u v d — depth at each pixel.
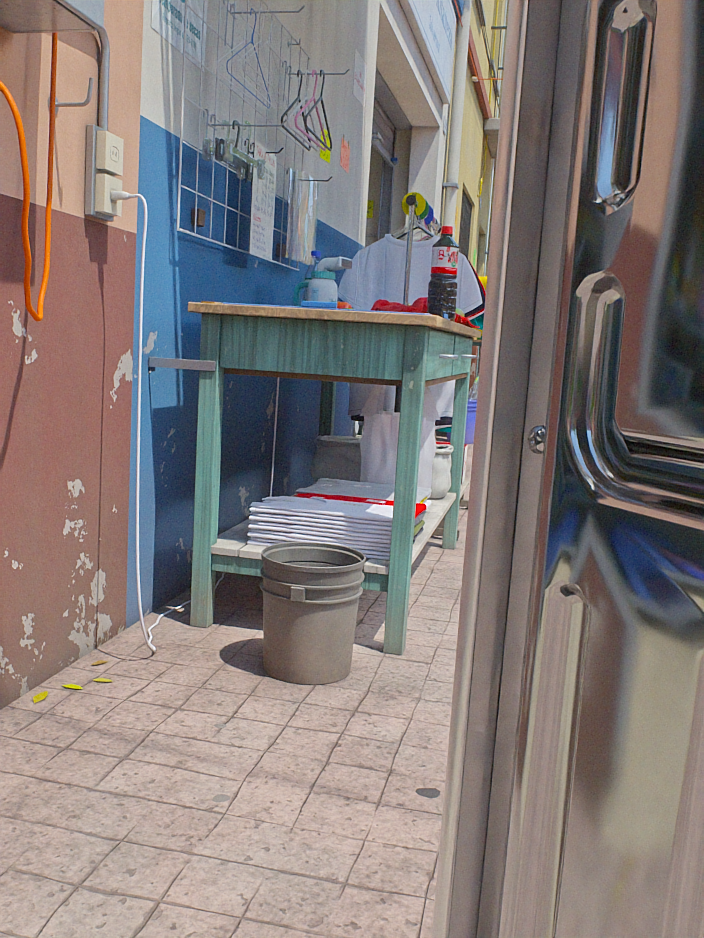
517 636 0.390
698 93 0.281
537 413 0.376
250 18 2.436
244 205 2.529
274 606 1.766
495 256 0.363
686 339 0.287
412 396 1.891
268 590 1.778
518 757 0.366
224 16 2.257
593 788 0.327
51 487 1.663
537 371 0.376
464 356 2.646
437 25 5.323
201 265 2.265
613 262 0.315
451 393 3.184
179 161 2.023
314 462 2.938
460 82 6.411
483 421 0.372
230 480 2.629
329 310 1.888
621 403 0.313
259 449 2.872
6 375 1.491
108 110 1.737
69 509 1.735
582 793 0.332
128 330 1.908
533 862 0.365
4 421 1.498
